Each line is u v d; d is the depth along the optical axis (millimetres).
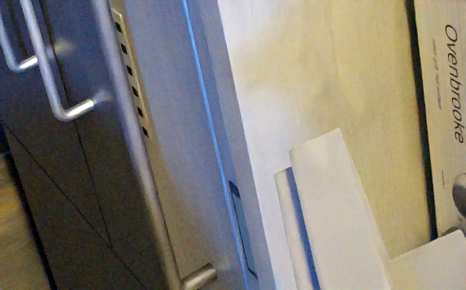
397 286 91
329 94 772
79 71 1107
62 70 1166
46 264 1868
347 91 780
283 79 745
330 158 95
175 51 841
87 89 1108
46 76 1072
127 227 1194
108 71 849
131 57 939
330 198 91
